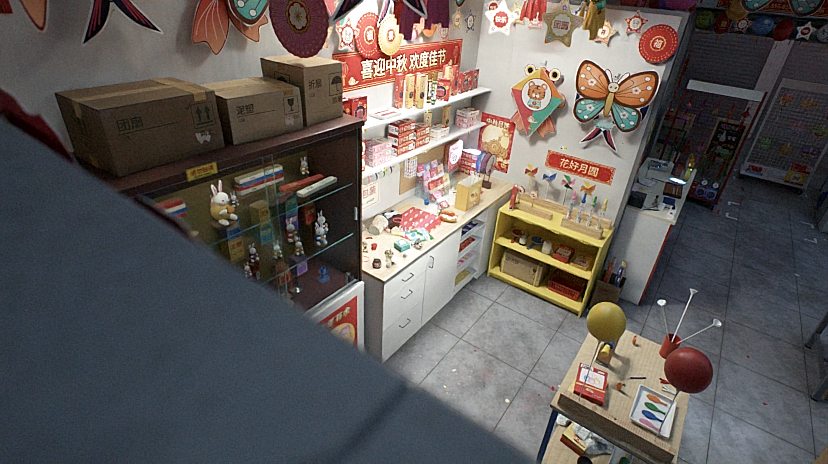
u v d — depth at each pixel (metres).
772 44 8.692
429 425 0.108
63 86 1.590
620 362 2.390
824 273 4.861
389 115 2.923
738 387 3.334
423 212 3.585
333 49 2.569
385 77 3.028
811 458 2.858
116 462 0.095
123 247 0.163
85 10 1.568
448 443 0.105
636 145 3.481
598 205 3.843
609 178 3.696
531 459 0.103
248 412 0.108
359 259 2.744
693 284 4.480
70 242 0.163
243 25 2.044
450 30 3.490
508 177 4.257
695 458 2.794
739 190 6.793
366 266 2.877
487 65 3.953
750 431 3.001
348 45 2.617
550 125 3.777
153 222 0.179
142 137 1.537
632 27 3.182
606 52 3.357
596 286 3.877
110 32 1.651
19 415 0.103
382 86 3.041
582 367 2.258
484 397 3.077
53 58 1.540
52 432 0.100
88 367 0.116
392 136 3.166
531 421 2.938
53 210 0.181
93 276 0.147
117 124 1.455
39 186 0.198
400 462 0.100
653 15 3.097
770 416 3.123
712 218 5.856
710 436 2.943
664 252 4.990
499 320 3.783
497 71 3.919
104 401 0.107
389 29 2.865
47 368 0.114
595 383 2.174
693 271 4.692
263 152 1.852
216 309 0.138
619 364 2.376
